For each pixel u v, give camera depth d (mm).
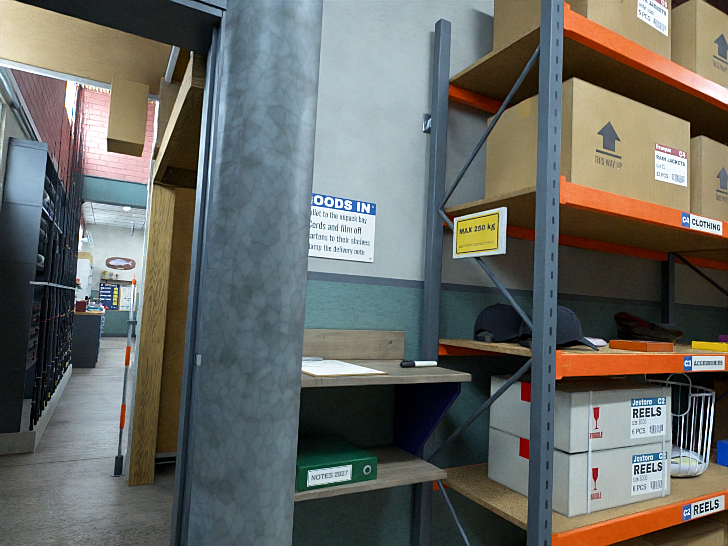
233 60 97
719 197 1793
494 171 1713
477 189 1922
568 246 2112
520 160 1603
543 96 1311
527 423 1528
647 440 1546
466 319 1871
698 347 1896
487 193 1738
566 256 2160
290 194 95
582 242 2120
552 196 1283
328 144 1613
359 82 1679
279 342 93
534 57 1378
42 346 3758
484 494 1516
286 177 94
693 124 2045
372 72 1706
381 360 1626
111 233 13648
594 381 1660
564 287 2146
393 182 1732
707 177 1758
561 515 1385
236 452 89
